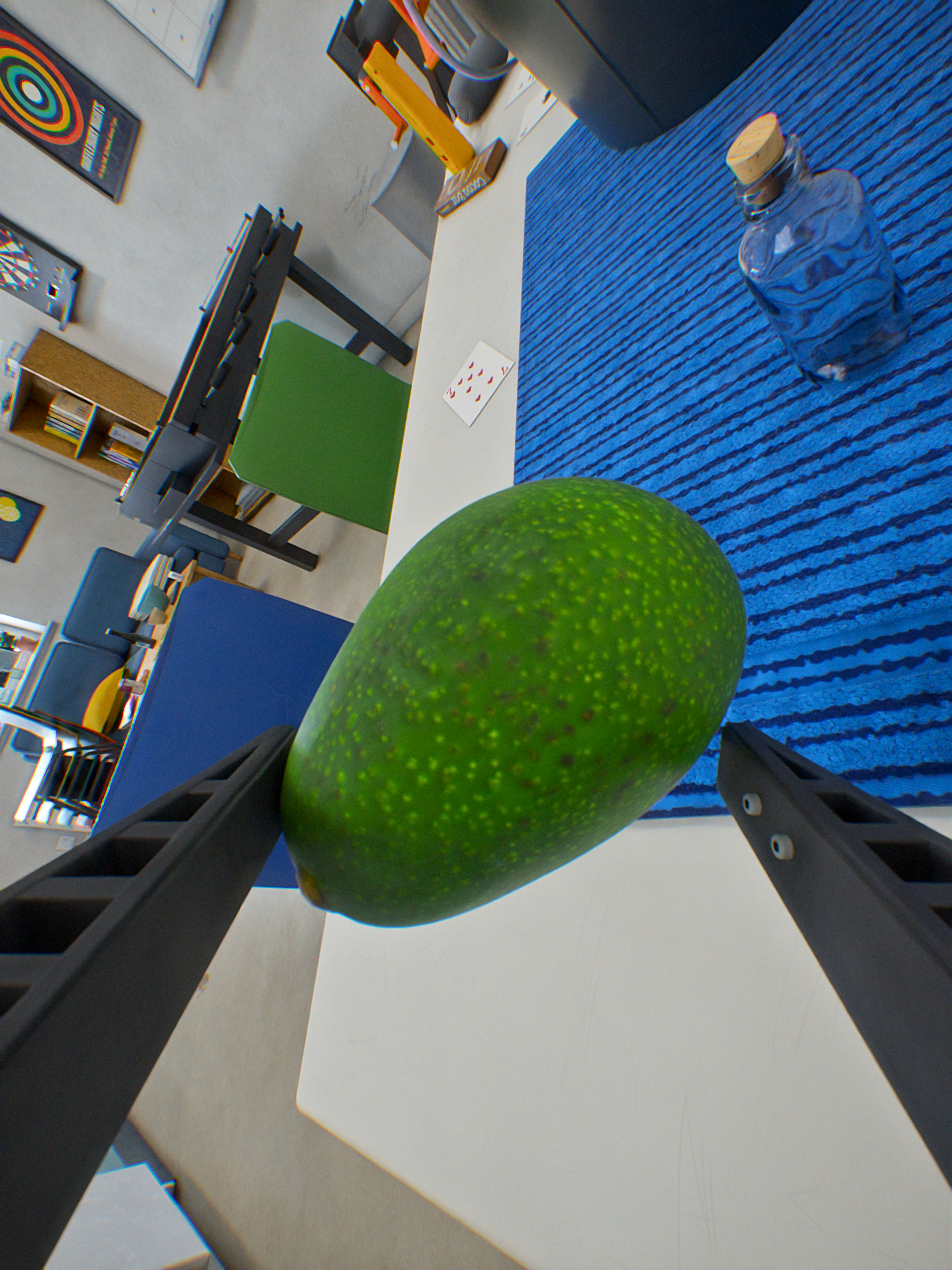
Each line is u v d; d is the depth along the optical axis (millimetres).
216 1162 1668
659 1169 186
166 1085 2078
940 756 165
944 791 162
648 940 214
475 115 757
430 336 621
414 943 308
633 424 315
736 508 246
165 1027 66
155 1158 1922
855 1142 154
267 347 984
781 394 249
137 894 64
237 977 1962
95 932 59
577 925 238
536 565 81
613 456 318
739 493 248
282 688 806
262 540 2662
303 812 87
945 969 53
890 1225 145
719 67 349
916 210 232
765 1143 168
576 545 83
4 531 3887
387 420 1078
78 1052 53
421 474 513
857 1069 159
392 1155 270
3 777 3522
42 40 2088
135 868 77
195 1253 1354
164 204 2560
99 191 2514
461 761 78
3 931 64
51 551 4049
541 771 77
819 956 74
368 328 2686
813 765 89
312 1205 1317
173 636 749
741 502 245
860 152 263
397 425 1088
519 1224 214
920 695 174
